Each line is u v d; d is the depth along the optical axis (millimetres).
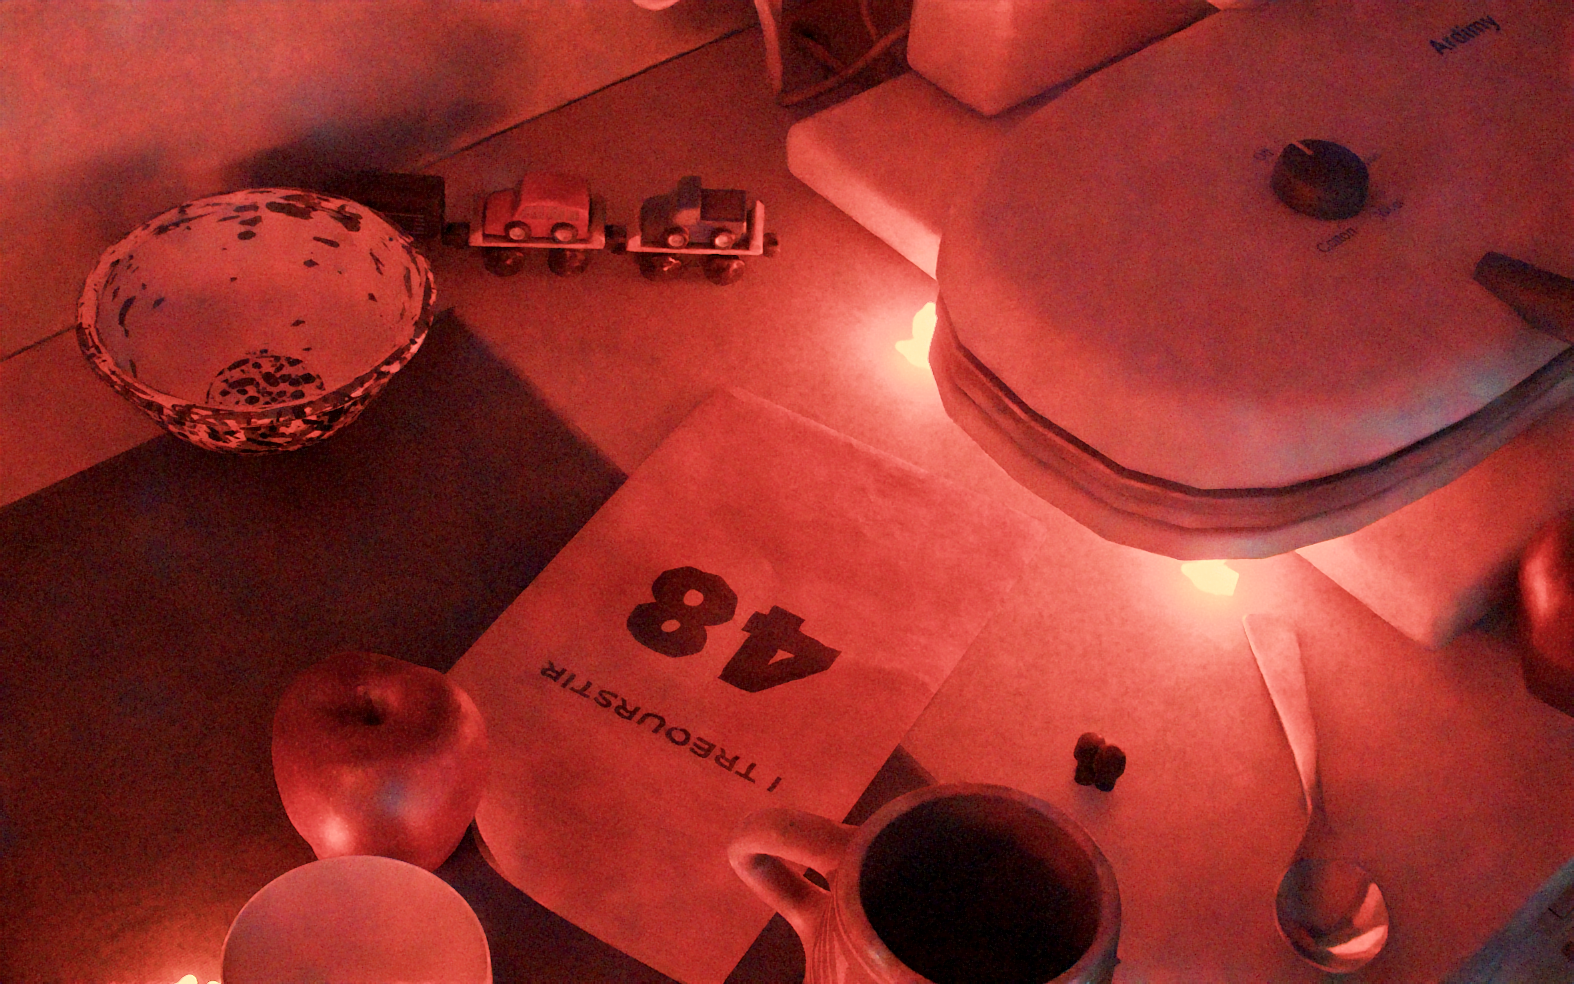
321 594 941
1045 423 873
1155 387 831
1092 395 841
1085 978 713
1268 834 893
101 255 1036
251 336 1043
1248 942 856
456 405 1028
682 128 1190
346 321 1040
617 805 877
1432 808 908
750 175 1166
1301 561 1002
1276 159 937
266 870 842
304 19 1038
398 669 810
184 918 823
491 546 968
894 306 1102
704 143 1182
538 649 928
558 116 1189
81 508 964
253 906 758
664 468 1007
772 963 833
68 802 854
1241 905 868
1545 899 902
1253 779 913
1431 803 910
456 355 1051
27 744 872
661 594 955
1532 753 933
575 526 981
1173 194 913
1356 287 881
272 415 927
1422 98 982
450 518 978
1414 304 877
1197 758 918
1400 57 1004
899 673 936
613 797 879
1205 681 948
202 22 996
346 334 1039
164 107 1010
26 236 997
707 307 1090
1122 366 838
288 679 908
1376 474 870
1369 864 886
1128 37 1185
